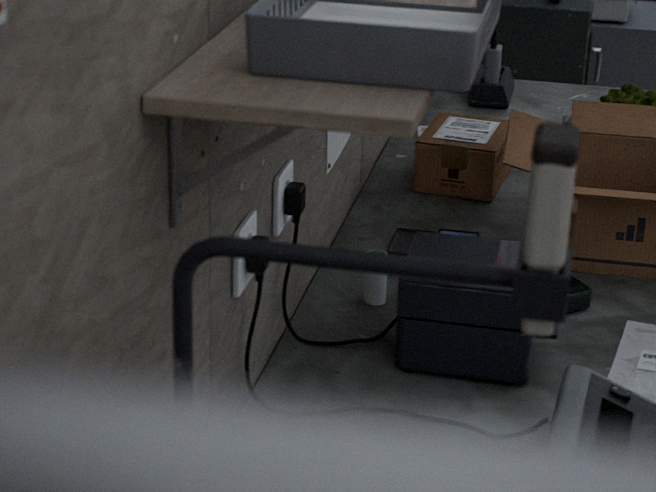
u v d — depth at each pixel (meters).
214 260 1.527
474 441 0.135
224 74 1.282
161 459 0.135
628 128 2.389
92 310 1.150
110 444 0.137
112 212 1.173
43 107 1.000
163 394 0.141
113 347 1.214
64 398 0.141
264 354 1.839
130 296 1.246
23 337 1.009
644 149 2.376
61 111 1.035
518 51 4.212
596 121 2.409
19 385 0.143
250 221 1.634
